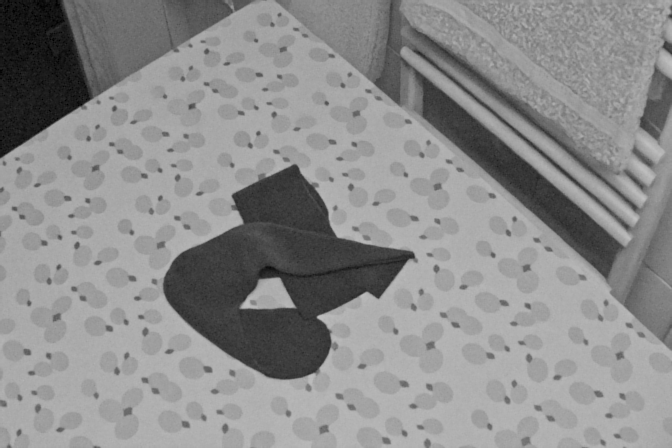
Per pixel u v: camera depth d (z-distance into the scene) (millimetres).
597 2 914
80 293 1070
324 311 1046
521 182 1489
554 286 1057
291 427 980
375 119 1187
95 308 1059
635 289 1397
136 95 1221
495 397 990
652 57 909
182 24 2225
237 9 1964
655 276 1336
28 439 977
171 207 1128
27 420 989
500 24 1082
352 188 1134
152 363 1022
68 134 1192
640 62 923
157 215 1122
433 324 1038
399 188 1132
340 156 1159
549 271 1067
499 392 993
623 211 1141
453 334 1030
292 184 1121
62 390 1007
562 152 1186
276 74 1231
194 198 1133
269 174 1148
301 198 1120
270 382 1008
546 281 1061
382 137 1172
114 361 1024
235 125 1189
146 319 1051
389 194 1128
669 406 975
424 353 1020
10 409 996
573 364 1006
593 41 959
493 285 1060
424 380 1003
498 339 1025
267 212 1108
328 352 1022
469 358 1015
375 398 995
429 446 965
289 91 1215
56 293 1071
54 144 1184
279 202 1112
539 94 1090
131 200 1135
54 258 1095
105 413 993
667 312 1360
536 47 1050
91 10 1983
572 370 1003
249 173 1150
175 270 1065
